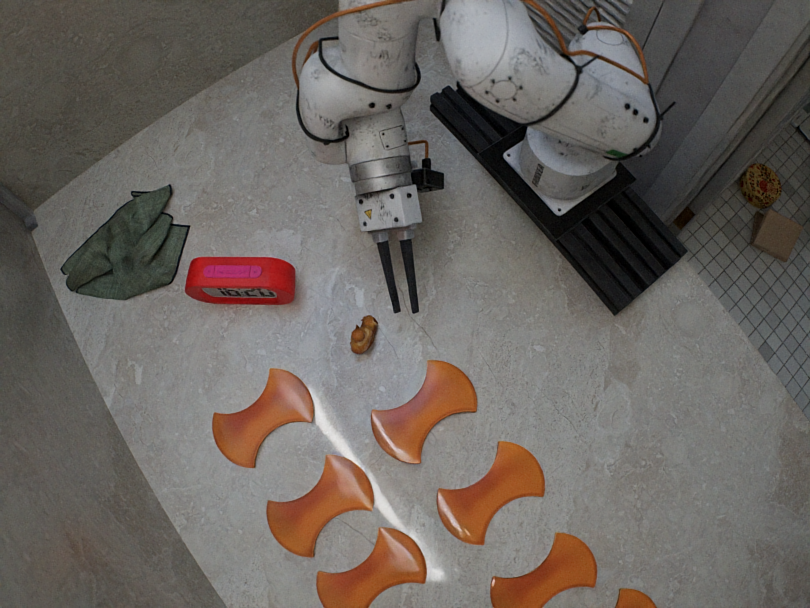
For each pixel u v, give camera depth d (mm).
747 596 663
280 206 870
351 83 559
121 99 840
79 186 896
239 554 708
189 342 804
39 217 880
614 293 772
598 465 737
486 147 850
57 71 706
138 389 782
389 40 497
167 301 824
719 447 737
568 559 689
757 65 801
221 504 730
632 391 768
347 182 881
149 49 797
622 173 827
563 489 729
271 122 922
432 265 834
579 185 768
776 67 780
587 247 803
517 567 697
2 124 703
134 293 816
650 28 978
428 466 744
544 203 811
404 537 706
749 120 958
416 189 692
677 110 1063
